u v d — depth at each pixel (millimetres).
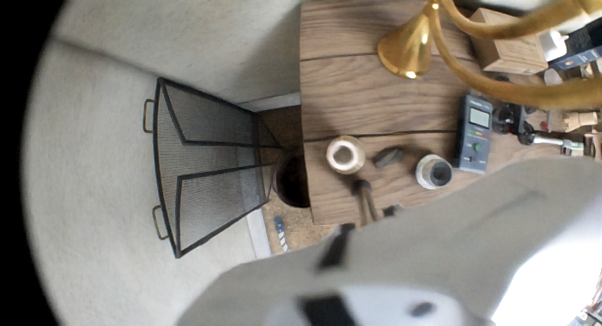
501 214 55
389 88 305
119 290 141
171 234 358
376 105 307
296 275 68
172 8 163
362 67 300
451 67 140
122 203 235
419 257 56
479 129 290
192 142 364
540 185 51
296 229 1132
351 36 294
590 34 128
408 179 319
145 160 336
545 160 57
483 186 78
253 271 83
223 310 53
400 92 307
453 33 300
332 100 303
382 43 282
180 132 334
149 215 332
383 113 308
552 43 217
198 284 467
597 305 1026
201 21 246
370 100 306
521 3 227
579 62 209
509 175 73
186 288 401
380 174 316
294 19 352
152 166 365
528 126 314
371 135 331
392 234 75
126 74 217
